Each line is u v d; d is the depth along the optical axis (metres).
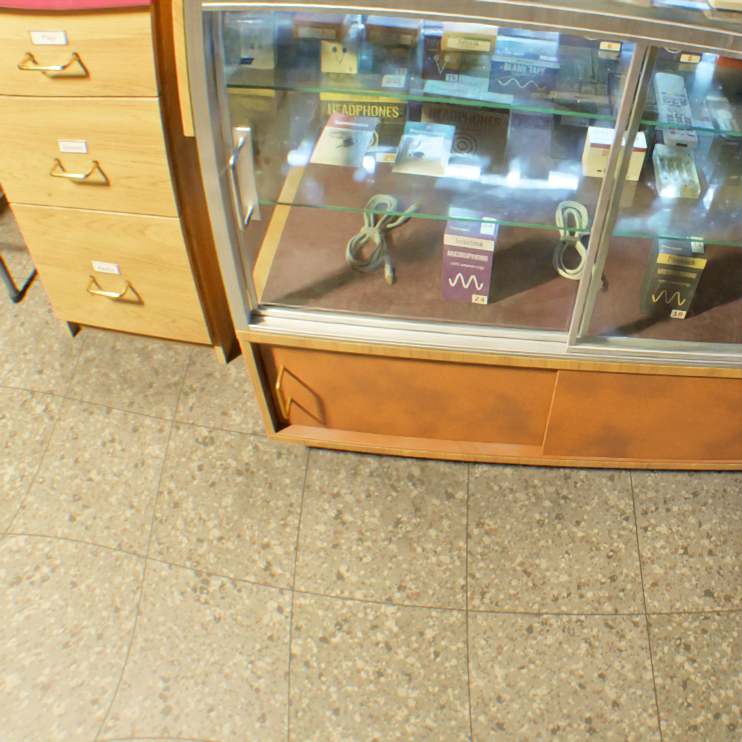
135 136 0.939
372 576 1.131
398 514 1.229
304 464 1.244
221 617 0.978
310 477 1.229
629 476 1.400
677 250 1.103
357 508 1.214
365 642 1.040
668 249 1.100
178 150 1.001
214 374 1.315
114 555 0.970
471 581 1.175
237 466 1.195
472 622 1.121
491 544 1.234
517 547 1.242
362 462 1.282
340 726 0.915
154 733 0.803
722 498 1.407
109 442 1.120
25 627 0.849
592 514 1.324
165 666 0.874
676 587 1.252
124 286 1.123
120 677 0.839
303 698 0.929
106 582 0.931
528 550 1.243
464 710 1.002
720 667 1.154
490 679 1.054
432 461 1.323
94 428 1.125
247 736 0.845
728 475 1.448
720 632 1.203
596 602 1.200
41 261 1.064
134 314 1.192
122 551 0.982
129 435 1.149
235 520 1.119
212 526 1.093
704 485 1.420
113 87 0.872
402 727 0.949
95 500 1.026
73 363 1.202
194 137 1.067
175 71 0.935
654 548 1.300
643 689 1.099
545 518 1.297
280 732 0.870
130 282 1.135
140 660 0.866
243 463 1.204
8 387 1.104
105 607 0.902
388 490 1.257
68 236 1.038
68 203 0.991
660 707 1.080
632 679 1.109
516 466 1.360
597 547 1.278
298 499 1.191
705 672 1.142
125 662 0.856
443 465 1.323
